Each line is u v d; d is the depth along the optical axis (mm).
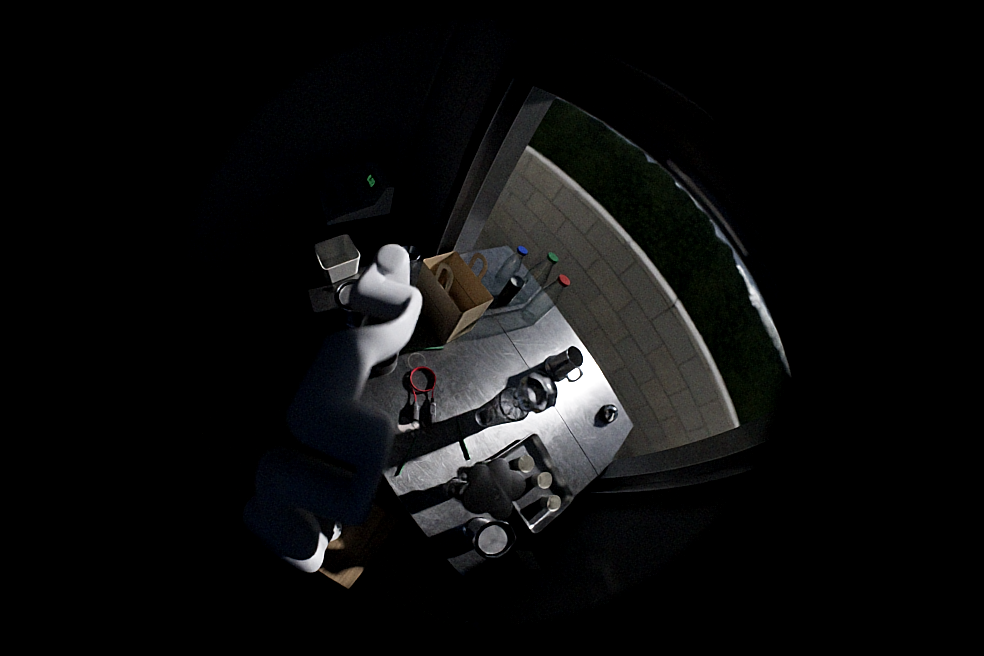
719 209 197
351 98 658
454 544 473
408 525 1111
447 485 498
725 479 279
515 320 959
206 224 600
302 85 462
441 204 956
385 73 627
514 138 604
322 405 232
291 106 513
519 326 951
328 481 232
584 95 307
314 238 746
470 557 461
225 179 538
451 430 655
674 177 267
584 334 2208
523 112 519
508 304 989
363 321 523
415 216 1066
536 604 314
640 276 1600
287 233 1052
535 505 606
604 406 893
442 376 731
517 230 2426
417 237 996
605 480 700
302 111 569
